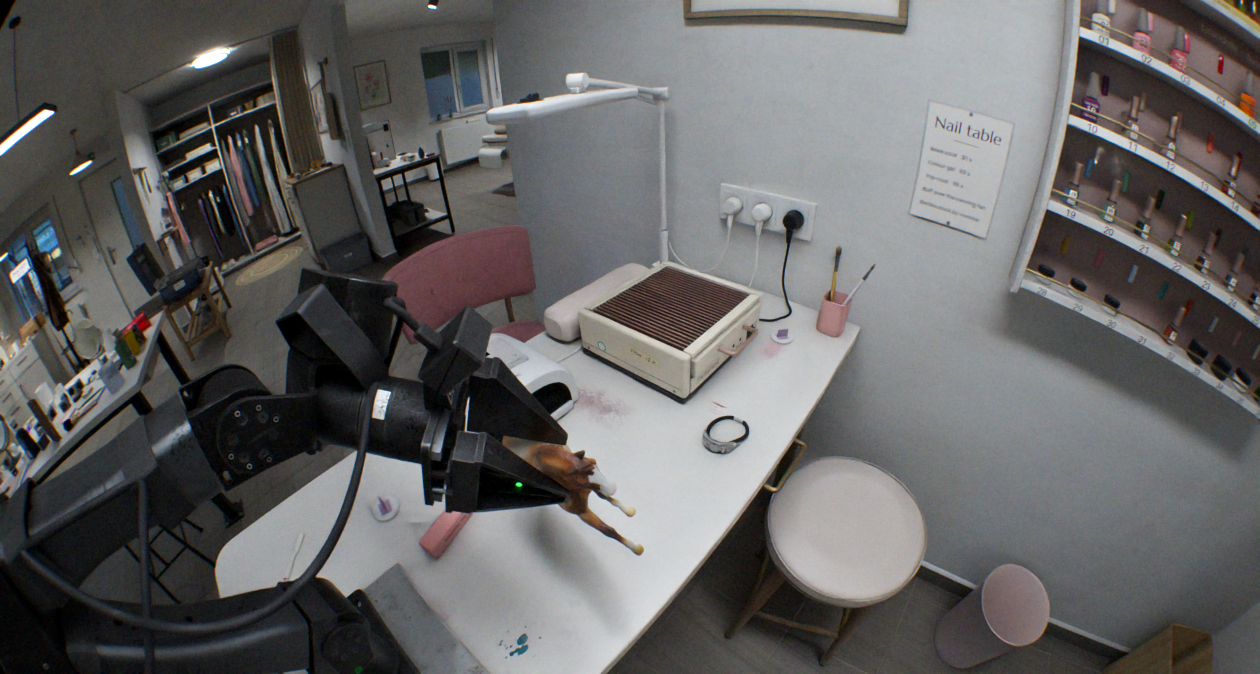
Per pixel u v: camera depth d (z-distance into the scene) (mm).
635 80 879
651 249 1131
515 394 319
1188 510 368
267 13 1772
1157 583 438
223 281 3210
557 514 504
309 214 2763
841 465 815
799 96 678
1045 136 424
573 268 1402
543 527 488
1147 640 452
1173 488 401
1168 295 346
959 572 925
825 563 638
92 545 66
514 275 1267
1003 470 729
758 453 576
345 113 2319
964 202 576
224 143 3027
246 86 3047
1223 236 223
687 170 929
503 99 1197
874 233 725
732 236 946
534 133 1189
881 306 787
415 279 1068
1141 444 457
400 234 3183
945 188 588
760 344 783
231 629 101
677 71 803
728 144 829
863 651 879
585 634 378
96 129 1328
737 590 1084
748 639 958
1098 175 379
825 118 671
